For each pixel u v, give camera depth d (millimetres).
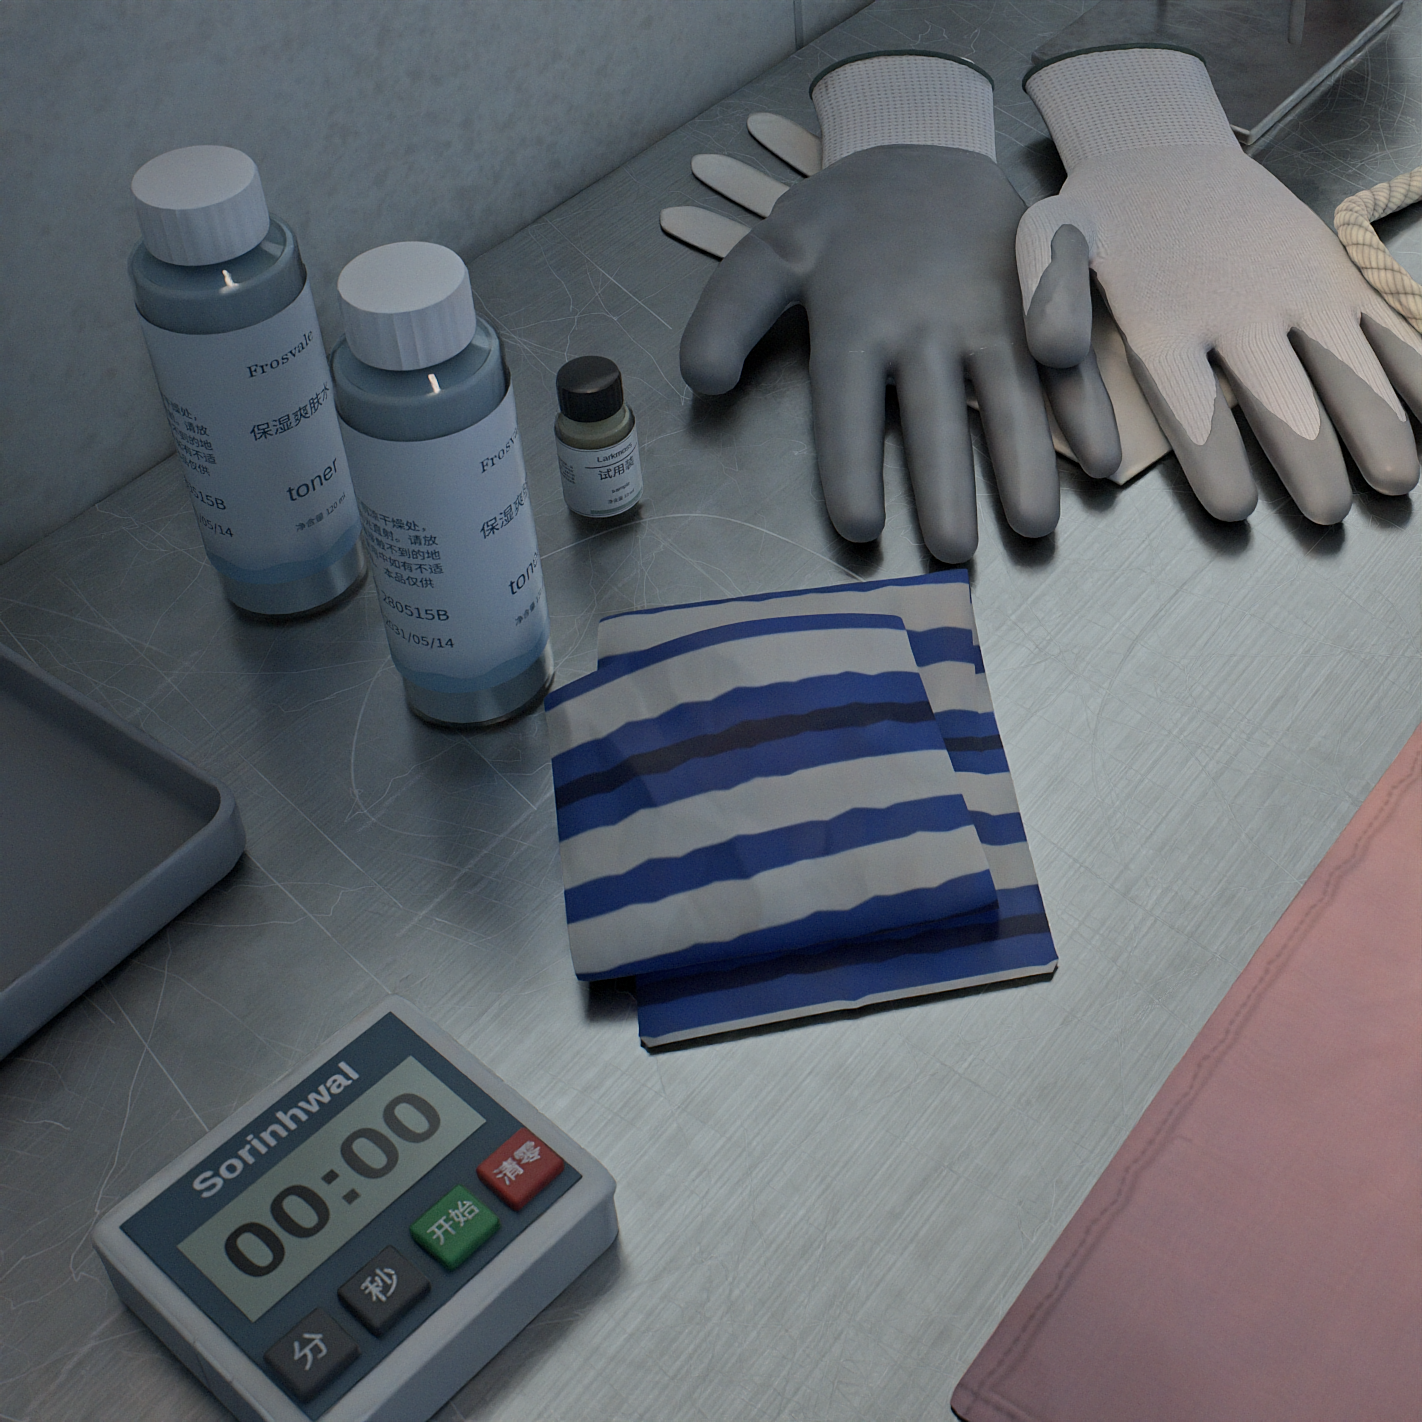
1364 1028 520
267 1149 457
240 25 632
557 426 632
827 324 689
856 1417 442
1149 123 787
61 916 519
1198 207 738
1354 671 614
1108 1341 456
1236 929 542
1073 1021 518
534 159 764
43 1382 437
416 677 564
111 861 532
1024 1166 488
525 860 544
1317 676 611
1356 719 600
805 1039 510
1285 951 536
